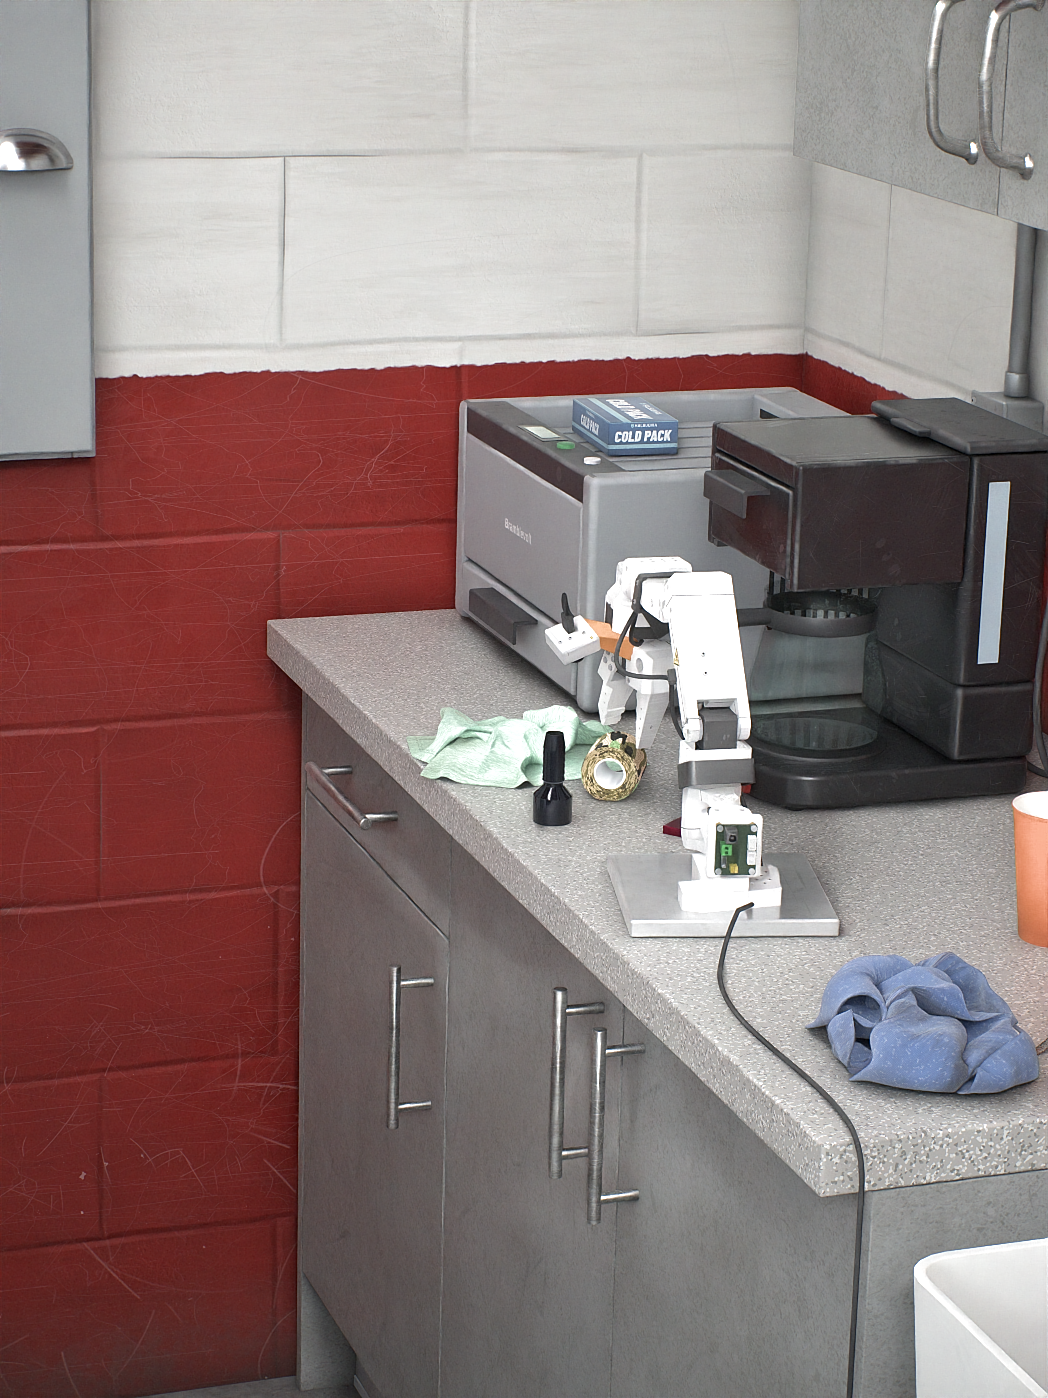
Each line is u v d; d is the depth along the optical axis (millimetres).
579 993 2833
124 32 3383
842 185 3603
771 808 2987
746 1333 2528
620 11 3551
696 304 3671
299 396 3547
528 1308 3020
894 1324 2328
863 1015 2434
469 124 3529
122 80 3395
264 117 3454
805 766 2987
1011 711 3009
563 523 3257
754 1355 2516
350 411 3571
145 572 3543
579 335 3635
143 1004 3675
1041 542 2973
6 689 3526
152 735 3595
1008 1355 2253
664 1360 2699
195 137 3436
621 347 3655
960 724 2996
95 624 3540
